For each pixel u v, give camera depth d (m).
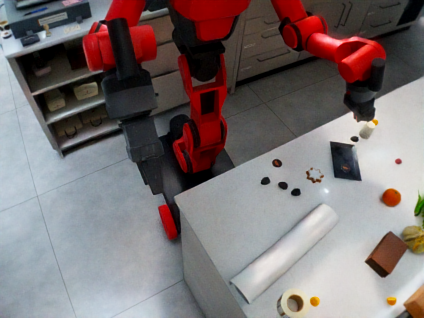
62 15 1.487
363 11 2.680
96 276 1.627
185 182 1.830
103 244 1.741
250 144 2.252
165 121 2.339
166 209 1.689
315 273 0.806
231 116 2.409
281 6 0.975
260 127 2.357
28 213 1.817
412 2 3.035
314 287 0.783
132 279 1.634
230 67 2.326
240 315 0.835
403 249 0.812
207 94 1.325
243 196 0.940
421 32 3.524
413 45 3.305
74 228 1.785
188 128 1.413
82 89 1.860
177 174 1.860
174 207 1.681
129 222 1.835
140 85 0.514
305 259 0.829
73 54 1.813
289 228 0.884
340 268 0.817
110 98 0.513
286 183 0.955
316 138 1.099
